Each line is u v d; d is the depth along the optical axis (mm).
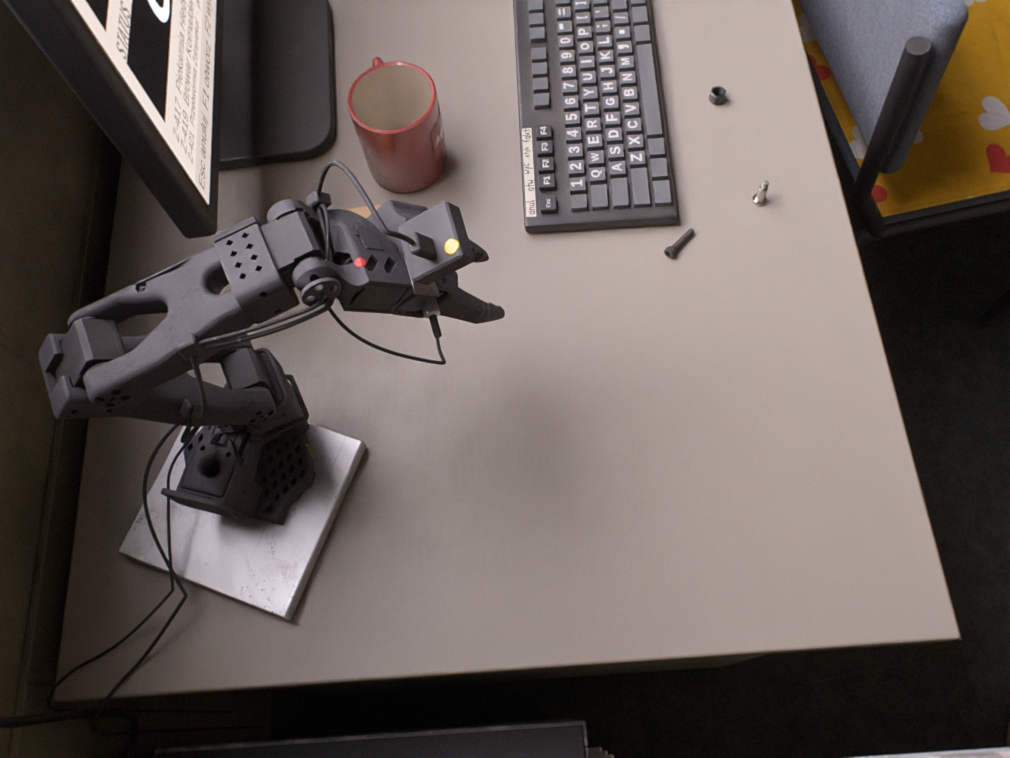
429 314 538
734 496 665
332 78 844
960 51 1116
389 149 731
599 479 678
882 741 1253
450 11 878
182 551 664
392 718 1315
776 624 627
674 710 1290
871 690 1281
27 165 707
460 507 678
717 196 770
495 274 756
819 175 770
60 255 747
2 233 664
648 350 718
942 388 1451
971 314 1499
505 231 772
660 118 779
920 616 622
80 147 798
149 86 564
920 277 1533
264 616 657
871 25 868
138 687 644
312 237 475
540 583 651
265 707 1185
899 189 1044
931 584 630
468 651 636
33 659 658
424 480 689
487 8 876
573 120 785
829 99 1102
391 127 809
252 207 803
